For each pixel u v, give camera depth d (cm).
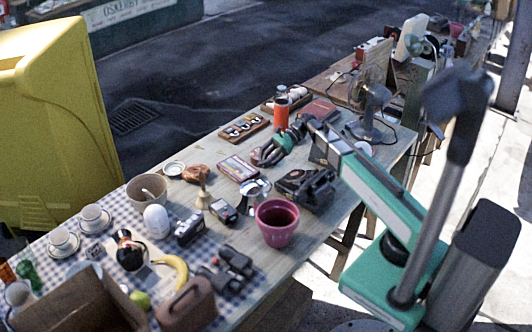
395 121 314.3
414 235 101.9
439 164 286.9
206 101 367.9
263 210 132.1
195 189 155.2
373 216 210.8
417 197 258.1
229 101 366.9
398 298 97.6
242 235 135.8
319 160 164.8
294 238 134.3
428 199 256.1
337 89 216.7
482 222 90.6
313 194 139.8
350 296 109.1
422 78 182.9
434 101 58.4
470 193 258.9
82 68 192.9
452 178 70.5
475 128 62.8
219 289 113.1
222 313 110.6
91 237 133.9
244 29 536.0
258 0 668.0
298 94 205.4
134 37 495.3
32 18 401.8
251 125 190.4
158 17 510.8
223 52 466.4
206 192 145.0
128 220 141.3
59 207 201.0
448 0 755.9
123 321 106.5
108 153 234.4
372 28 546.7
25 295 97.6
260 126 188.5
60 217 205.8
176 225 132.7
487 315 178.7
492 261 80.2
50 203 201.3
